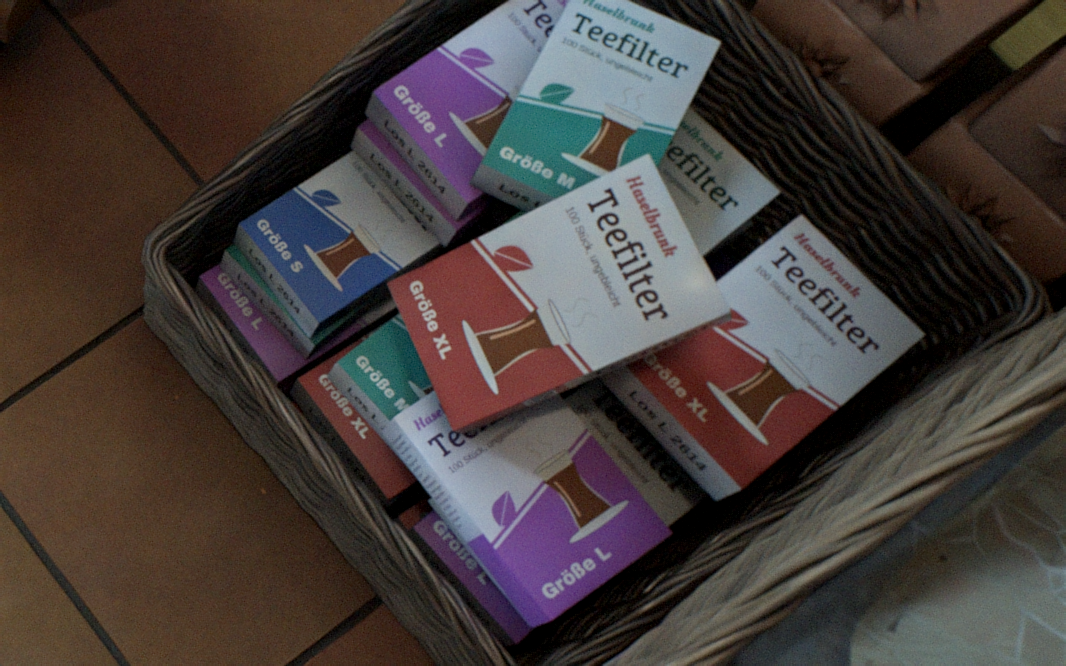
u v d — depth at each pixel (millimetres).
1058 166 844
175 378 1114
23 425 1100
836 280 894
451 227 956
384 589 1036
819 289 892
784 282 894
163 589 1059
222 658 1042
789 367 875
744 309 887
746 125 951
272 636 1048
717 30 926
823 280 894
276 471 1076
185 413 1105
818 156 914
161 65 1208
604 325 830
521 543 882
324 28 1222
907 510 571
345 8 1229
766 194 907
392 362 958
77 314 1131
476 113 938
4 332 1126
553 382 844
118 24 1221
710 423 862
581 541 883
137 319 1130
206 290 1057
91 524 1075
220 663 1041
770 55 897
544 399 914
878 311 888
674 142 922
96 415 1104
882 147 872
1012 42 1038
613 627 884
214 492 1084
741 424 862
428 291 889
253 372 960
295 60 1211
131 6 1227
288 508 1080
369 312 1046
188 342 1056
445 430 906
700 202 909
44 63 1208
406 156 962
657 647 682
